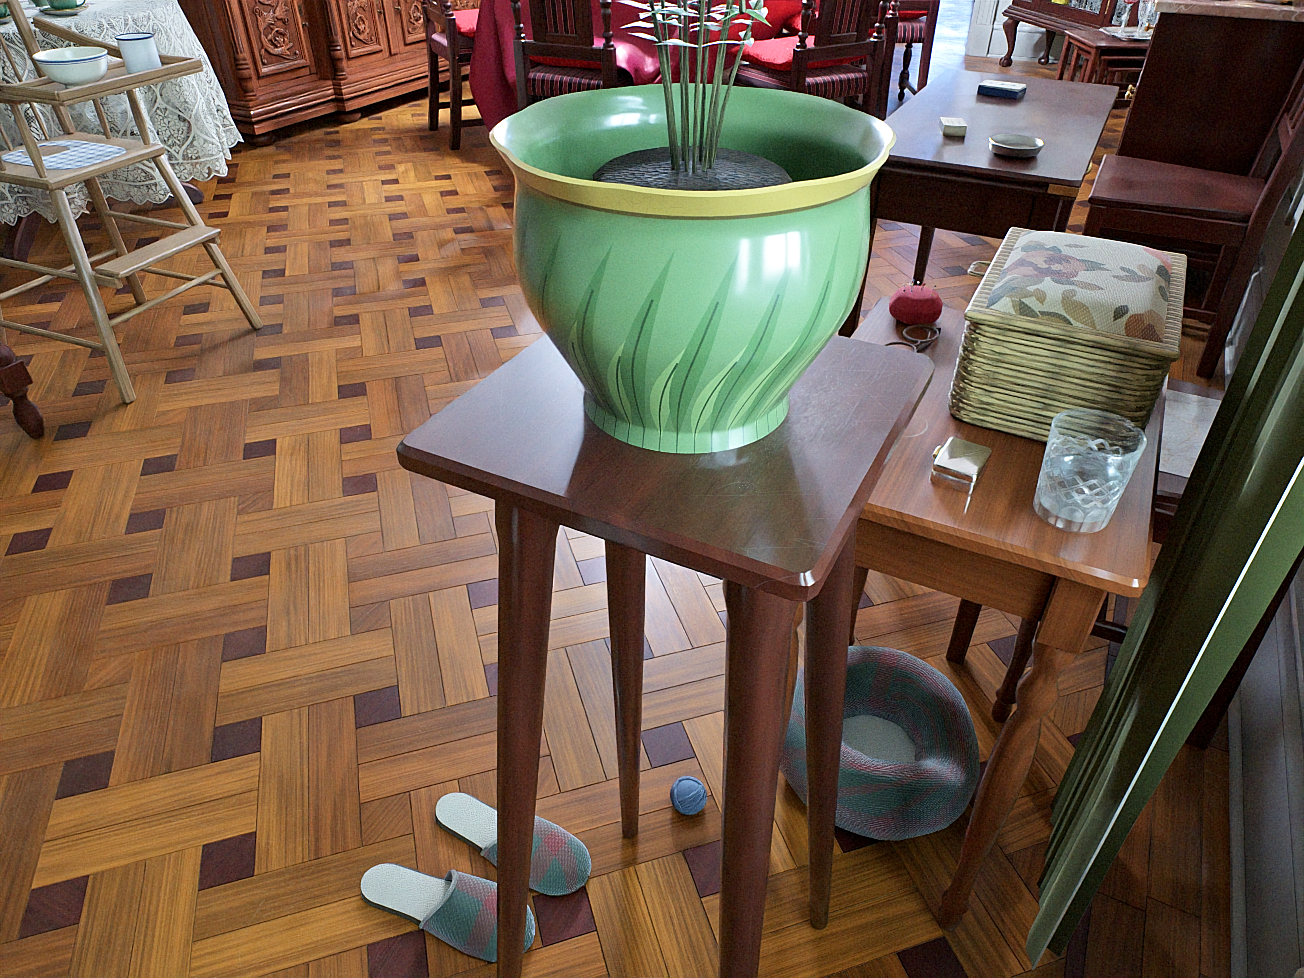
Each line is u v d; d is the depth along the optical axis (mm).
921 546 906
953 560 897
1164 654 867
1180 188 2436
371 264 3135
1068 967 1189
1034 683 929
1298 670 1343
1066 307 896
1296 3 2475
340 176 3946
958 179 1650
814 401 635
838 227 490
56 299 2888
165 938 1216
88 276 2219
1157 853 1324
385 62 4834
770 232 464
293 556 1862
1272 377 771
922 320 1166
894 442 603
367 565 1840
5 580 1799
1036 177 1590
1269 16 2418
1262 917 1172
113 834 1342
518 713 766
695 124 512
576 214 473
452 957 1197
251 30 4114
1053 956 1201
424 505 2006
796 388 650
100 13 2921
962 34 6886
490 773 1432
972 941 1217
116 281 2220
